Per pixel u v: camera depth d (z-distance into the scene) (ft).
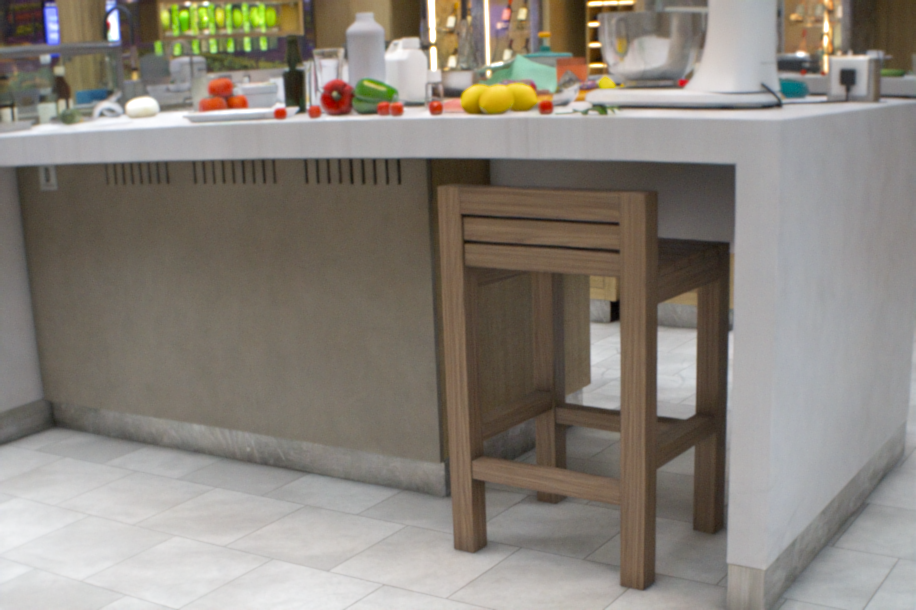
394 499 9.938
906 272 9.651
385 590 8.269
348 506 9.822
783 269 6.984
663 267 7.584
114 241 10.932
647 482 7.882
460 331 8.281
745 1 7.346
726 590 8.071
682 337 15.025
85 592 8.376
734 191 8.722
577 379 11.550
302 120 8.293
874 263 8.737
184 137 8.895
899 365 9.863
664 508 9.534
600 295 15.700
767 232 6.854
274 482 10.439
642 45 7.789
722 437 8.817
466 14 17.063
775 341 7.044
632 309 7.517
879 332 9.131
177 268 10.612
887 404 9.681
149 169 10.458
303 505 9.880
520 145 7.491
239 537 9.268
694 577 8.288
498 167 9.662
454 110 8.152
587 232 7.551
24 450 11.617
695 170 8.825
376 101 8.334
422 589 8.265
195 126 8.807
